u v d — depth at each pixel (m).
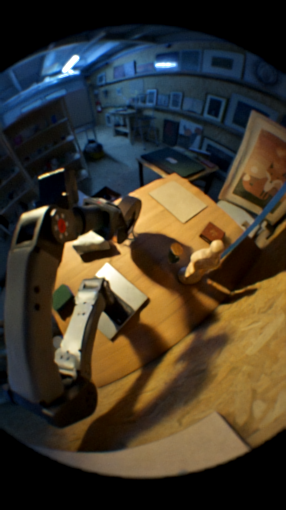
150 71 1.065
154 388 0.190
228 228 0.554
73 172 0.200
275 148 0.240
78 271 0.505
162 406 0.121
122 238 0.456
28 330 0.088
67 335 0.198
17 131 0.885
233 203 0.561
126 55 0.808
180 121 1.773
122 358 0.367
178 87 1.165
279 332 0.100
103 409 0.163
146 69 1.054
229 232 0.545
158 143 2.554
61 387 0.088
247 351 0.126
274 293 0.184
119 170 2.148
